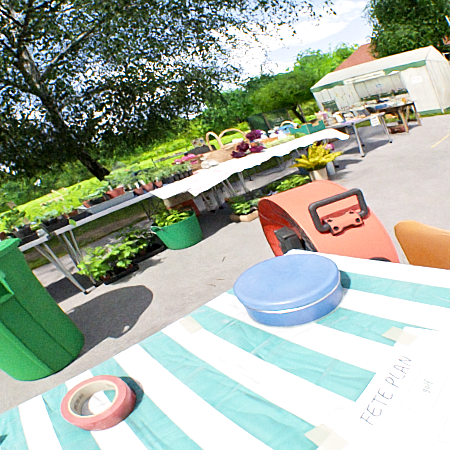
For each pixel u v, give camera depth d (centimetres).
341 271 50.9
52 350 143.1
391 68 776.1
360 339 33.9
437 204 208.7
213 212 387.3
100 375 37.3
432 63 727.2
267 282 45.1
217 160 341.5
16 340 129.1
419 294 37.8
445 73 802.0
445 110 760.0
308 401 27.1
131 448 25.4
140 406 32.3
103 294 236.3
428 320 32.4
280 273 46.6
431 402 21.2
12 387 134.4
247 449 22.8
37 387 131.7
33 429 29.9
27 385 134.7
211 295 187.7
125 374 39.6
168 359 41.0
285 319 40.1
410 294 38.5
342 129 773.8
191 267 240.2
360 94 1202.0
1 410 114.5
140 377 38.2
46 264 390.3
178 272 237.9
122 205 261.3
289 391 29.3
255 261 216.9
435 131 505.6
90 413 32.2
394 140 525.2
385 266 47.6
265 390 30.5
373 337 33.4
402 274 43.7
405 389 24.0
